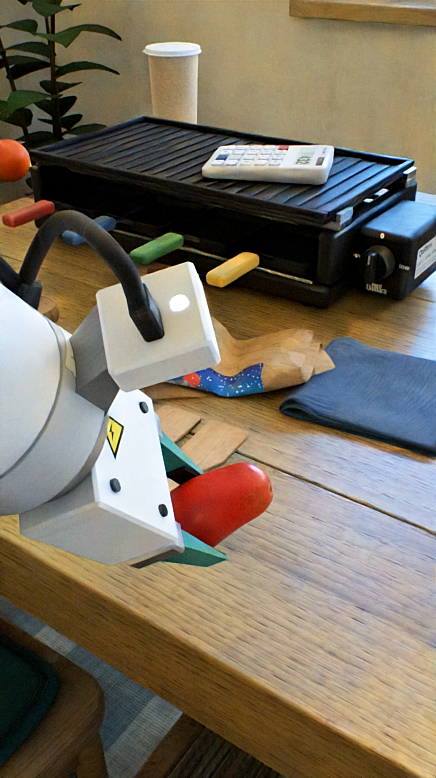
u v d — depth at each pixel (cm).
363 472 61.4
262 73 183.3
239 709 54.8
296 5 167.6
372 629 48.2
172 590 51.1
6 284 27.6
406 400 69.2
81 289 91.0
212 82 192.3
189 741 74.5
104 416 30.0
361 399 69.4
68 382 26.8
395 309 85.9
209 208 100.1
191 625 48.6
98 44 207.5
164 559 36.3
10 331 24.4
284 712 44.5
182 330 25.4
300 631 48.1
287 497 58.9
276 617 49.1
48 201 95.7
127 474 32.3
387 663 46.1
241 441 64.5
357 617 49.0
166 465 41.8
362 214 84.7
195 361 25.7
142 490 33.0
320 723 42.9
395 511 57.5
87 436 27.8
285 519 56.8
